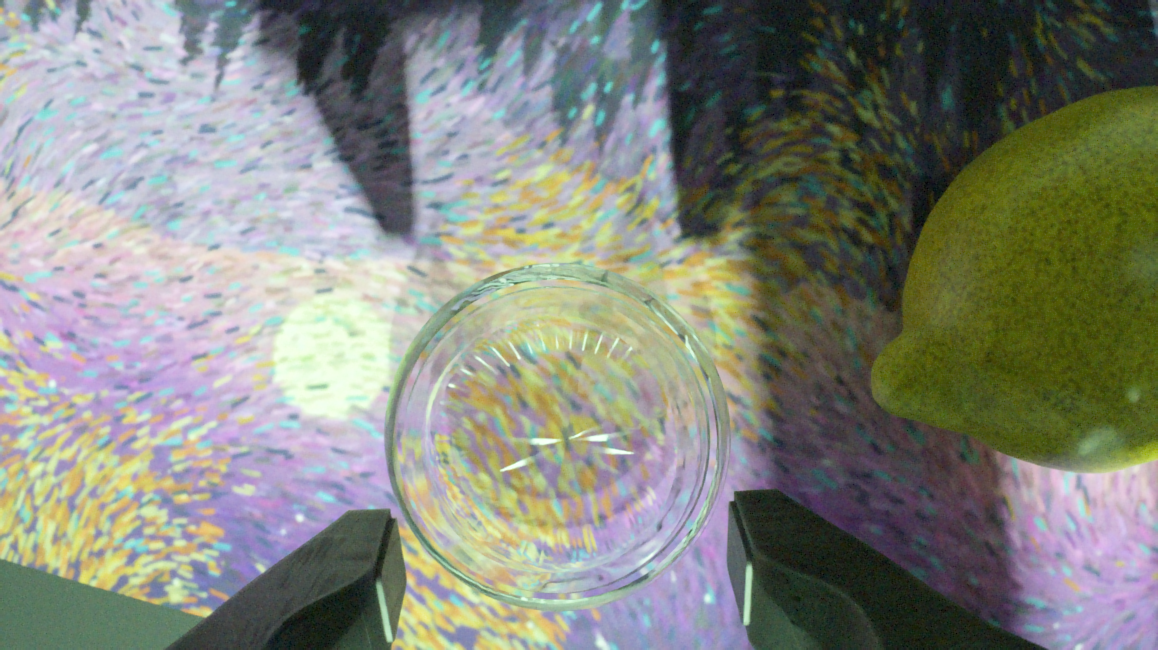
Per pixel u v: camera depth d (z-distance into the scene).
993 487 0.217
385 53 0.233
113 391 0.229
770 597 0.152
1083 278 0.153
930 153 0.224
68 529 0.227
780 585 0.149
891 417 0.219
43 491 0.228
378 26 0.233
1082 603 0.213
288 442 0.226
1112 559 0.214
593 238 0.226
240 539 0.225
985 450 0.218
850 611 0.138
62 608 0.229
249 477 0.226
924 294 0.182
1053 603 0.214
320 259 0.229
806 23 0.228
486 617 0.220
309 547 0.160
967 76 0.225
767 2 0.229
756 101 0.227
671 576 0.219
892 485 0.218
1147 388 0.153
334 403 0.226
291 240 0.230
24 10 0.239
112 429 0.228
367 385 0.226
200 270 0.230
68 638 0.228
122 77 0.236
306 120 0.232
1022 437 0.171
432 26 0.232
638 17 0.230
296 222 0.230
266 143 0.232
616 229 0.226
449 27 0.232
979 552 0.216
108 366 0.230
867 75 0.226
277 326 0.228
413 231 0.228
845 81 0.226
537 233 0.227
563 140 0.228
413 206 0.229
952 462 0.218
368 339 0.227
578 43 0.230
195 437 0.227
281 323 0.228
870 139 0.225
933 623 0.130
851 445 0.219
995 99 0.224
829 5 0.228
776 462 0.220
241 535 0.225
